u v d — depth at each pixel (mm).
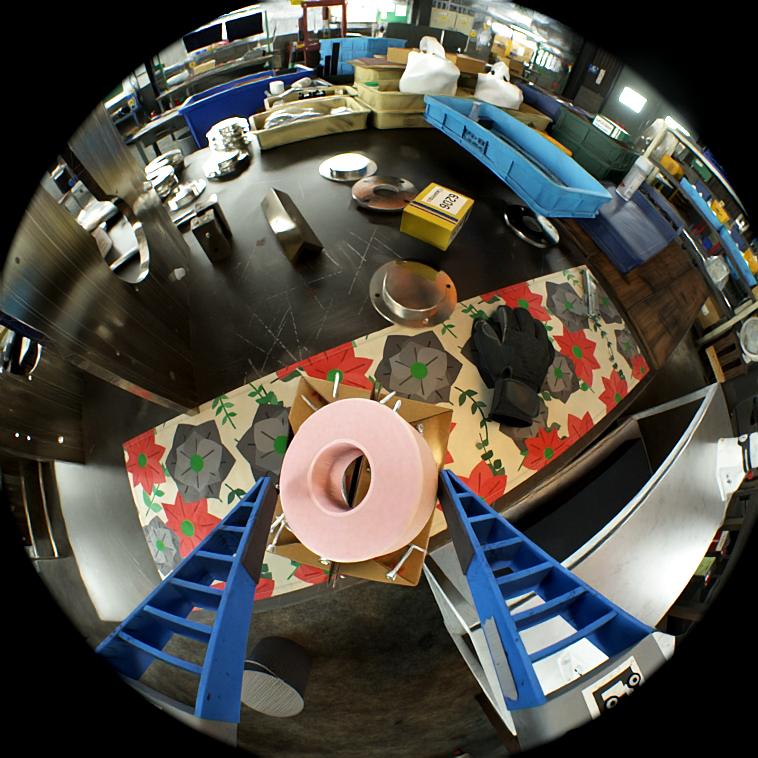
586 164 781
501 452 409
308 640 728
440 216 437
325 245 521
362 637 752
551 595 59
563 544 684
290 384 422
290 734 463
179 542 321
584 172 470
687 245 1136
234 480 367
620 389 463
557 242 567
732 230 635
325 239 527
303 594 320
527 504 822
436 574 536
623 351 497
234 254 506
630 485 753
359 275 499
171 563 304
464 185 638
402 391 431
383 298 477
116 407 380
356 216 557
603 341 499
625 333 516
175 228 432
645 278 615
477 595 65
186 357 402
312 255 511
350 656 714
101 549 278
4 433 118
